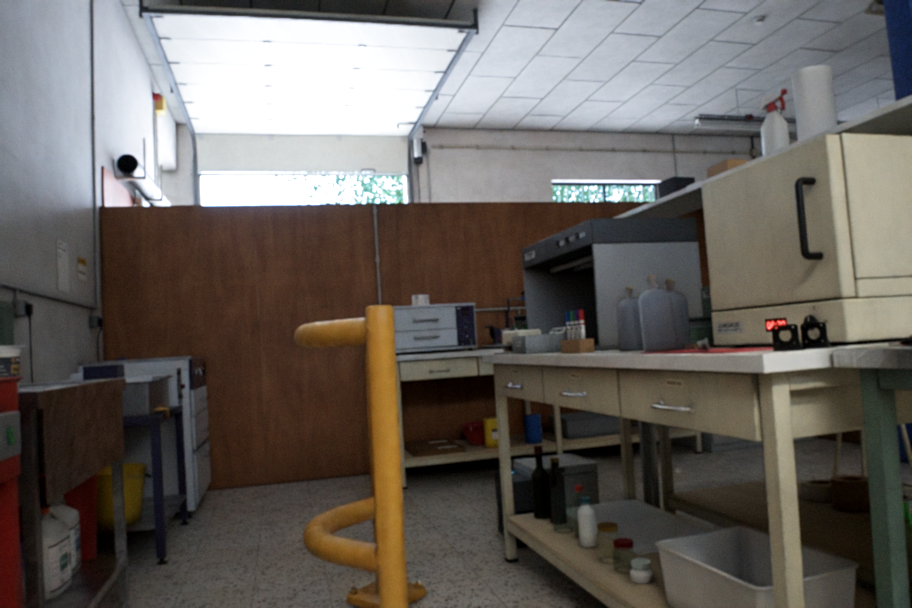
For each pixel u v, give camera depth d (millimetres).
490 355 2840
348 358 5114
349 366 5111
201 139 8590
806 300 1427
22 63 3325
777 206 1495
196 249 4892
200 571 2969
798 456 4680
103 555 3288
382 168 9292
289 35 6110
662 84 8423
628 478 3022
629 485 3021
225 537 3521
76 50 4293
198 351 4848
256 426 4912
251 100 7621
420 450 4616
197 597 2641
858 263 1343
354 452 5076
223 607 2521
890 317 1355
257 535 3529
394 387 1854
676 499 2998
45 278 3564
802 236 1367
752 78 8364
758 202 1555
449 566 2857
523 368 2544
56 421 1823
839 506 2574
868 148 1371
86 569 2426
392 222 5271
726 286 1685
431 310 4664
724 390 1384
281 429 4955
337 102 7870
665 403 1604
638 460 4965
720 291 1709
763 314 1557
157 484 3118
